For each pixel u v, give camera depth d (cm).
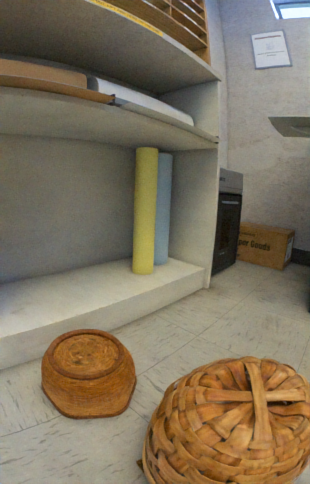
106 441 27.3
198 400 20.4
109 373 33.5
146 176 75.7
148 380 43.5
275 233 117.1
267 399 18.9
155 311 74.5
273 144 131.3
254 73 126.8
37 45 48.0
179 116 78.1
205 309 76.2
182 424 18.1
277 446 12.6
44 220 73.9
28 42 45.0
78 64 65.4
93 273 82.1
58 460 21.6
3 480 13.8
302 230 126.0
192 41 70.5
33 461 19.9
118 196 94.5
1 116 41.3
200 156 87.7
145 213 78.5
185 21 64.1
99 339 43.0
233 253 122.2
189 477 13.1
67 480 18.0
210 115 80.8
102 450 25.3
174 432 17.5
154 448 18.7
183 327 65.2
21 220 68.0
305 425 13.7
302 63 97.6
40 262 75.4
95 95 40.8
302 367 42.2
